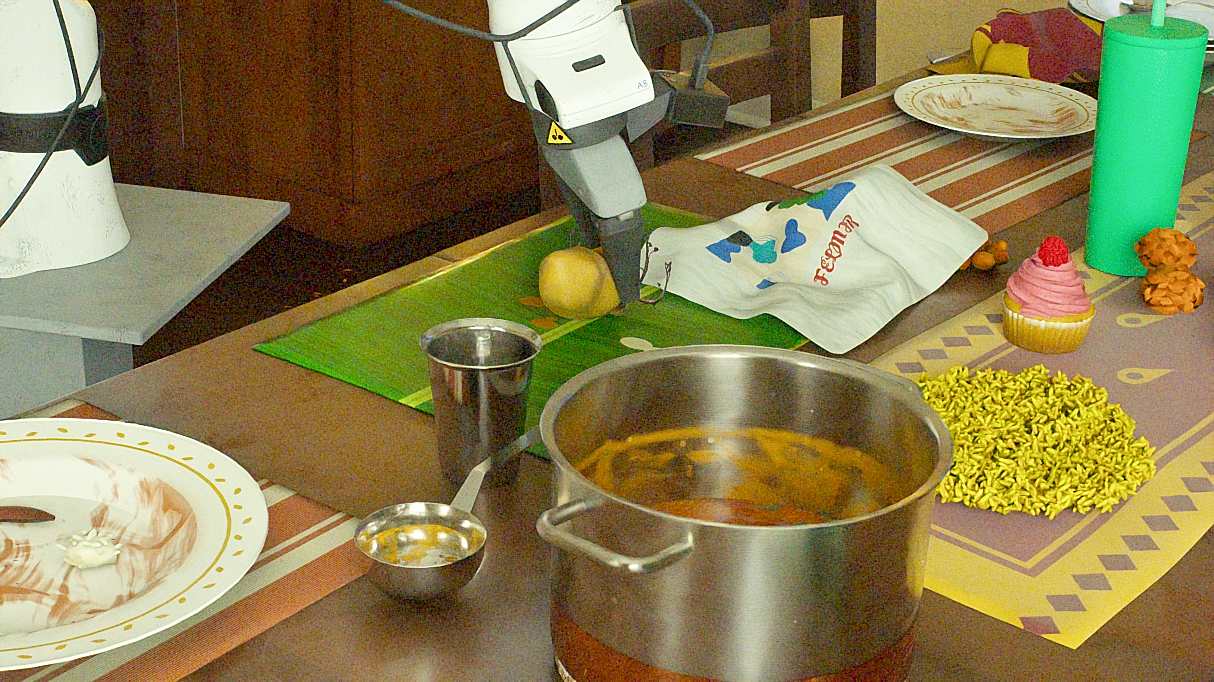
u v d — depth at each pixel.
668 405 1.042
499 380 1.124
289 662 0.984
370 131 3.513
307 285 3.427
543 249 1.517
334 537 1.098
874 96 1.932
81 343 1.799
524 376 1.136
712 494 1.069
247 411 1.243
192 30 3.694
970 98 1.911
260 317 3.291
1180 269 1.369
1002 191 1.683
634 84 1.235
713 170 1.711
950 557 1.102
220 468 1.119
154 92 3.201
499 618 1.029
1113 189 1.484
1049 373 1.339
